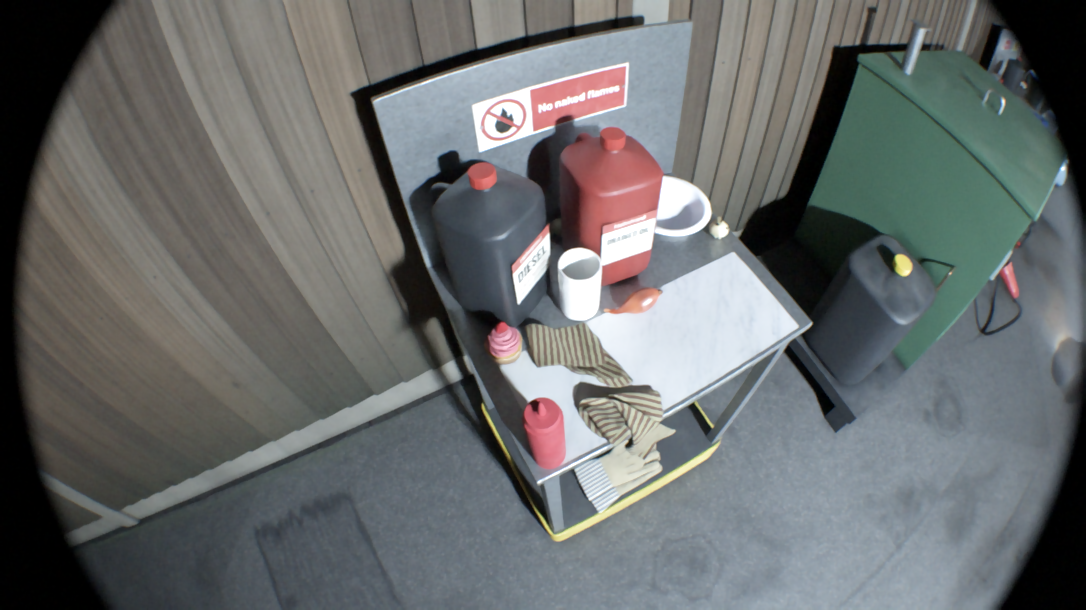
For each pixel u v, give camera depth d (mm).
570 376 831
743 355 838
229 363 1085
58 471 888
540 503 1355
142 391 957
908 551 1242
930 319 1309
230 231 835
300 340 1173
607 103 865
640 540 1402
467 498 1501
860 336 1301
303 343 1187
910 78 1079
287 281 1020
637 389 813
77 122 452
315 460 1570
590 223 787
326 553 1376
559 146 899
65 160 473
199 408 1131
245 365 1127
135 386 930
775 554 1329
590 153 756
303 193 874
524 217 710
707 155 1415
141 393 958
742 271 944
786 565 1302
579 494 1366
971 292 1097
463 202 705
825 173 1547
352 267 1093
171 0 435
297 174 835
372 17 677
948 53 1326
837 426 1524
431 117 721
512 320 858
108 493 1115
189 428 1162
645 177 744
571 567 1364
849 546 1302
